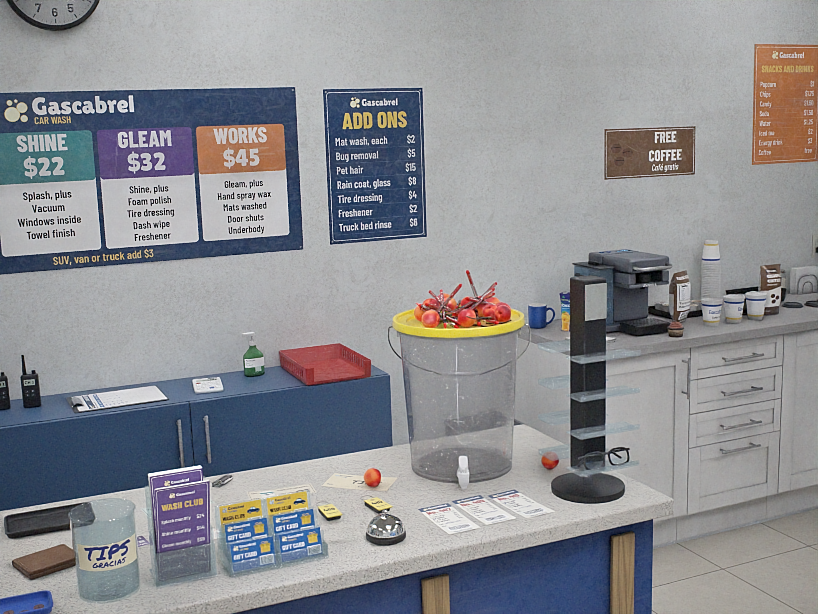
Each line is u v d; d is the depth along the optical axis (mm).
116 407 3364
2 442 3176
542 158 4233
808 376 4263
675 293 4143
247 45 3661
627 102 4363
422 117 3981
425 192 4036
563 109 4238
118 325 3625
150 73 3538
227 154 3690
